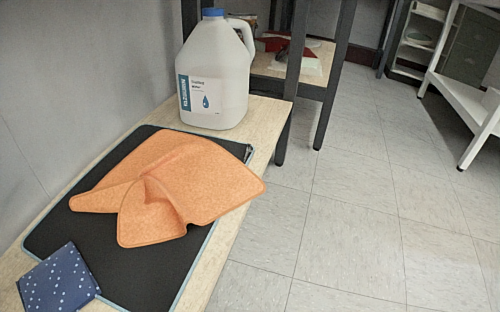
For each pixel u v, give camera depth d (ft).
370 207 2.482
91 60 1.382
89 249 1.030
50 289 0.840
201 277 1.005
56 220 1.122
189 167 1.475
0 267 0.887
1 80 0.850
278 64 3.095
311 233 2.211
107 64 1.534
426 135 3.806
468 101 3.425
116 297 0.891
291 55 1.943
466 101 3.396
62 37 1.103
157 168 1.453
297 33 1.798
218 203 1.286
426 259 2.042
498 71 5.135
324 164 2.938
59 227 1.094
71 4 1.058
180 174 1.426
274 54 3.477
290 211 2.381
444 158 3.336
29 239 1.017
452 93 3.569
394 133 3.695
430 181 2.885
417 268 1.973
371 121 3.901
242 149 1.640
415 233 2.261
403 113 4.348
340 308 1.721
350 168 2.924
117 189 1.187
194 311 0.899
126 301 0.886
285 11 5.314
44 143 1.233
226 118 1.728
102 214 1.182
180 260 1.045
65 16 1.059
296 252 2.062
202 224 1.174
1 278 0.850
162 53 2.108
